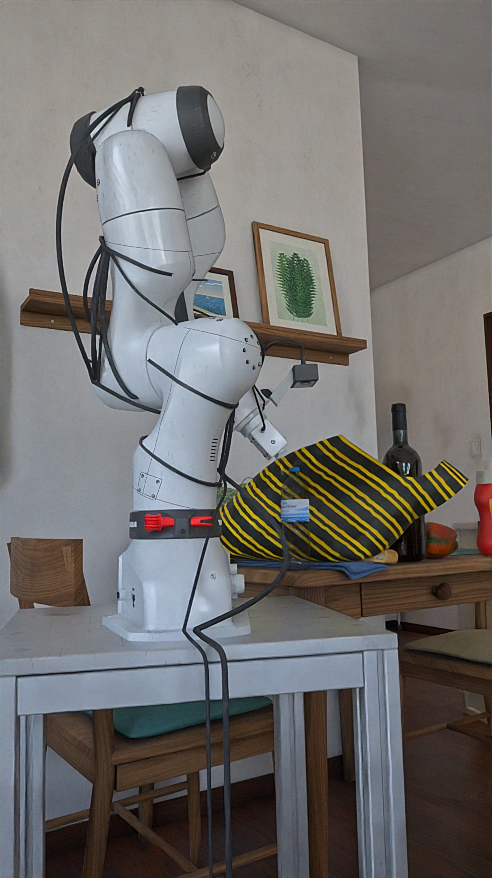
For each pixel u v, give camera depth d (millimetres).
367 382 2285
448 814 1753
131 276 825
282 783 1011
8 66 1748
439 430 4386
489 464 4033
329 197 2289
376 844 680
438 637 1815
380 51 2419
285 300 2083
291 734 1029
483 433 4080
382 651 712
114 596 1741
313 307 2137
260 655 677
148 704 649
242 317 2047
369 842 684
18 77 1760
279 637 706
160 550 781
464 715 2616
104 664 643
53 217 1768
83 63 1862
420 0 2178
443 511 4331
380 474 1158
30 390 1687
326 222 2269
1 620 1591
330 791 1924
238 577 803
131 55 1945
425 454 4485
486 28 2311
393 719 700
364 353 2293
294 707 1029
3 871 602
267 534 1192
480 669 1568
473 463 4137
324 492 1180
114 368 863
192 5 2079
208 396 812
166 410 820
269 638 702
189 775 1521
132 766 1083
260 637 709
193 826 1516
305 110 2276
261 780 1895
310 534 1173
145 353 846
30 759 944
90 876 1024
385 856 681
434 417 4428
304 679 686
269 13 2222
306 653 687
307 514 1145
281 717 1022
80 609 973
